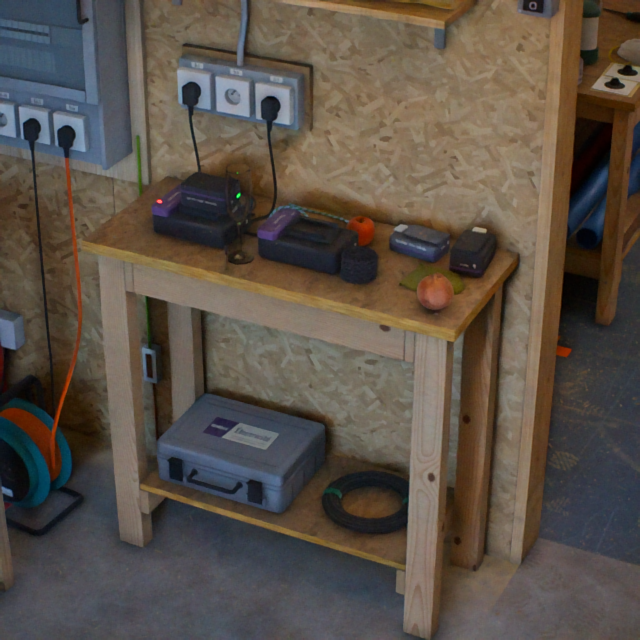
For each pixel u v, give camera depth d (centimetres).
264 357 401.3
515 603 381.4
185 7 363.7
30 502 407.7
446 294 326.9
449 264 344.5
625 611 377.7
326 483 390.6
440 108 345.5
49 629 375.1
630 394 458.9
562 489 420.3
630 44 479.0
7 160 410.8
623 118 457.3
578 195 508.8
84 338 427.4
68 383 395.9
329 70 354.0
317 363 394.3
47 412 447.6
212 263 349.8
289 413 406.0
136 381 378.5
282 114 356.1
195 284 353.5
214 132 376.4
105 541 404.0
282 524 376.8
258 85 355.4
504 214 350.4
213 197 351.4
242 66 359.3
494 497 388.0
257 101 357.6
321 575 391.8
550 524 407.6
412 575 363.6
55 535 406.1
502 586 387.0
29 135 381.6
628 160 467.4
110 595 385.8
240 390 410.1
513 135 340.3
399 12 319.6
